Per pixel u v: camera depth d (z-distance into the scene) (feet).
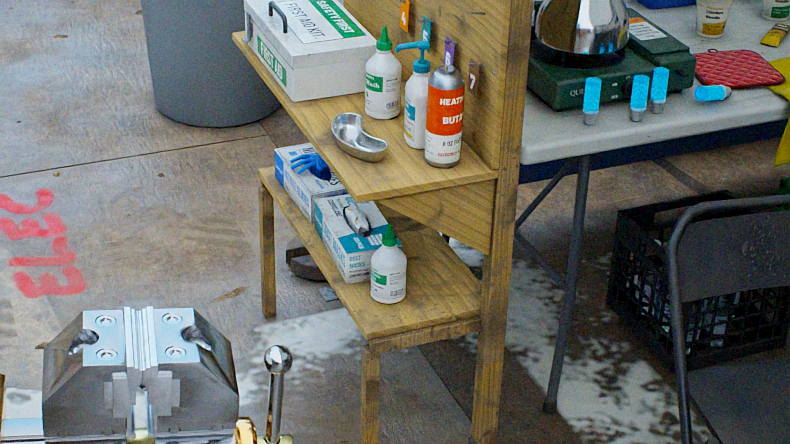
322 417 9.924
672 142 12.821
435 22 8.524
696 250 7.888
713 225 7.928
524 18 7.665
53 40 15.911
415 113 8.208
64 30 16.186
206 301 11.208
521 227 12.410
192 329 7.859
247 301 11.225
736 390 7.998
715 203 7.798
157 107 14.314
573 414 10.030
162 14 13.409
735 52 9.858
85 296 11.220
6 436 7.775
